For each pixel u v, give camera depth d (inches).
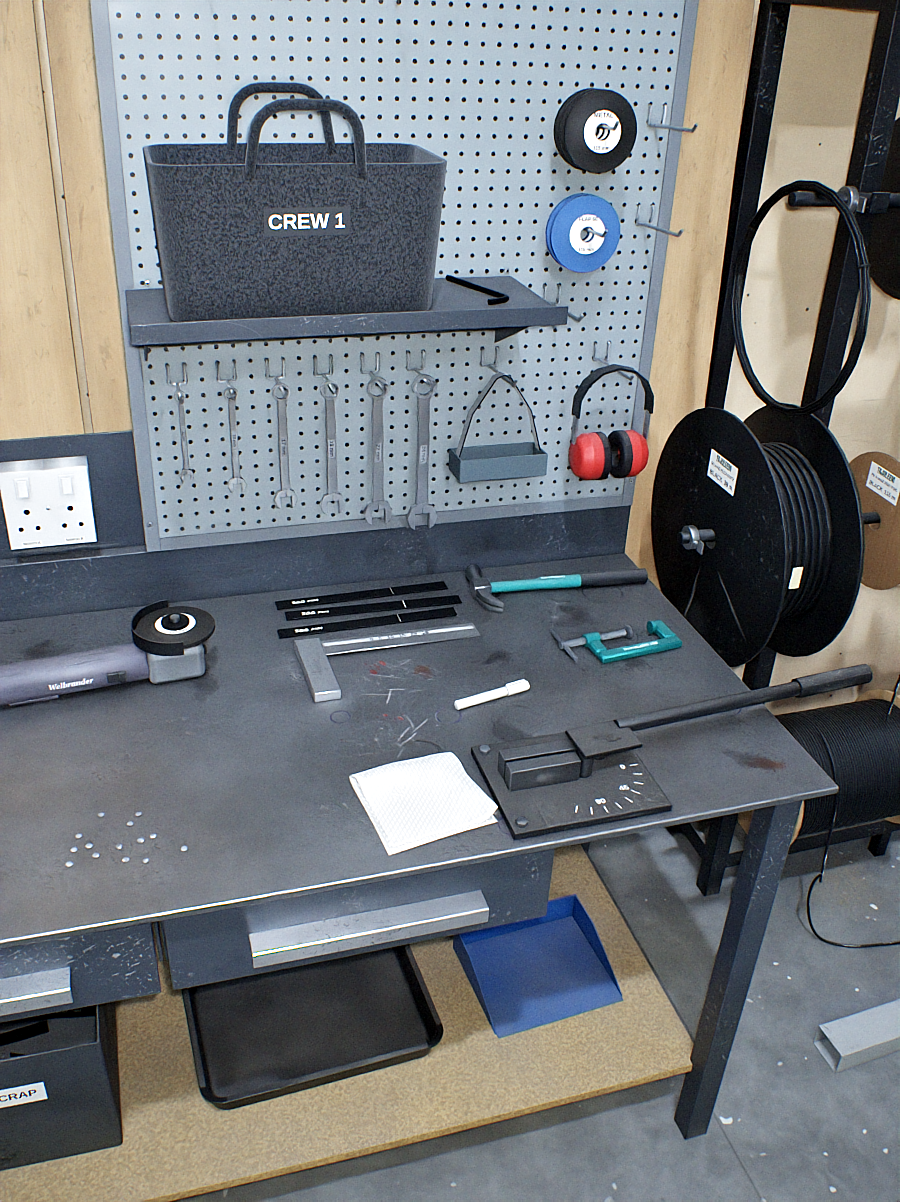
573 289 67.55
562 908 81.82
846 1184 71.32
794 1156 73.08
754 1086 77.93
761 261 83.59
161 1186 62.44
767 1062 79.78
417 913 52.46
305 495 69.29
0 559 66.35
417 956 78.73
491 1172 71.40
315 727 59.26
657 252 67.81
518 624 69.68
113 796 53.56
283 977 76.30
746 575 69.70
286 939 50.65
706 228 77.40
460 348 67.33
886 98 61.61
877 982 86.75
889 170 67.00
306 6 55.06
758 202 77.15
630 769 56.48
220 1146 64.90
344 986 75.86
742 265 71.18
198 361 62.87
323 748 57.68
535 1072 70.53
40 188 62.87
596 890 85.30
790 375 89.80
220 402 64.52
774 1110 76.22
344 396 66.67
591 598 73.03
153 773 55.25
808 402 71.83
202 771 55.57
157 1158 63.97
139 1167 63.40
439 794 54.45
